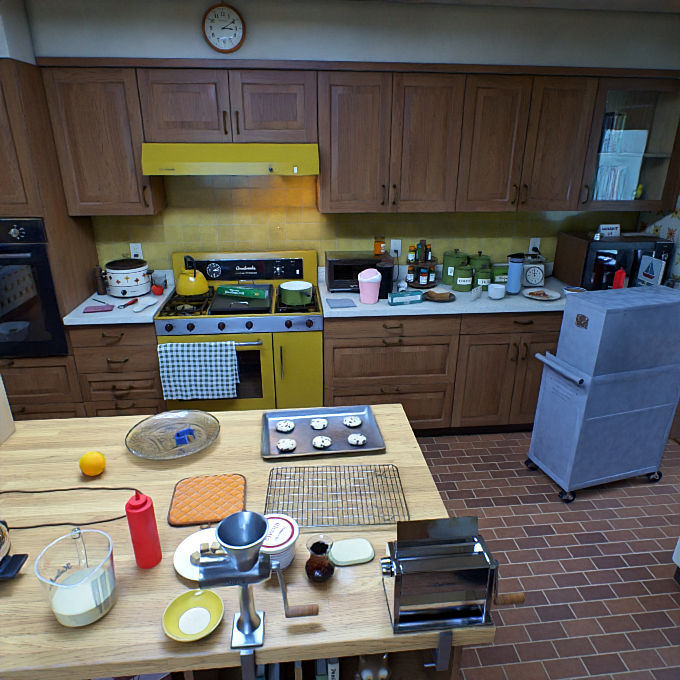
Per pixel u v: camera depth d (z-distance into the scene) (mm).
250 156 2606
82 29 2396
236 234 3168
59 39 2402
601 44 2654
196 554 1098
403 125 2740
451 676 1085
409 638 952
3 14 2147
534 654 1869
